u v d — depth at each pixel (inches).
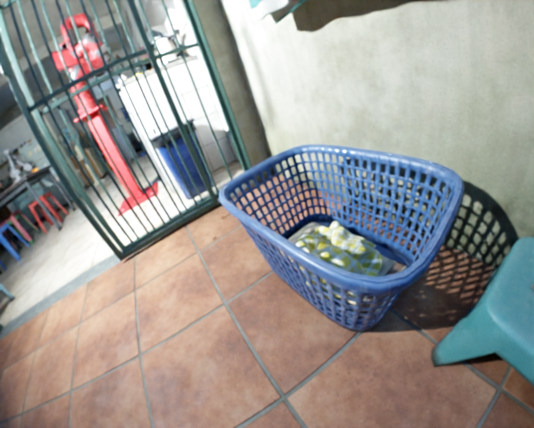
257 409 12.71
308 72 23.83
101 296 29.32
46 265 48.65
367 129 21.47
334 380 13.02
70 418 12.78
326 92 23.43
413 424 8.44
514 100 7.99
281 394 13.34
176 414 13.26
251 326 19.21
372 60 16.24
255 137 42.67
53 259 50.42
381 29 13.60
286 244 11.85
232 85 36.32
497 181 11.64
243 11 25.65
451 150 14.37
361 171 20.29
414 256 17.55
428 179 14.39
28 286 41.25
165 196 58.68
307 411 11.72
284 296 21.04
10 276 54.12
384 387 11.27
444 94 12.53
